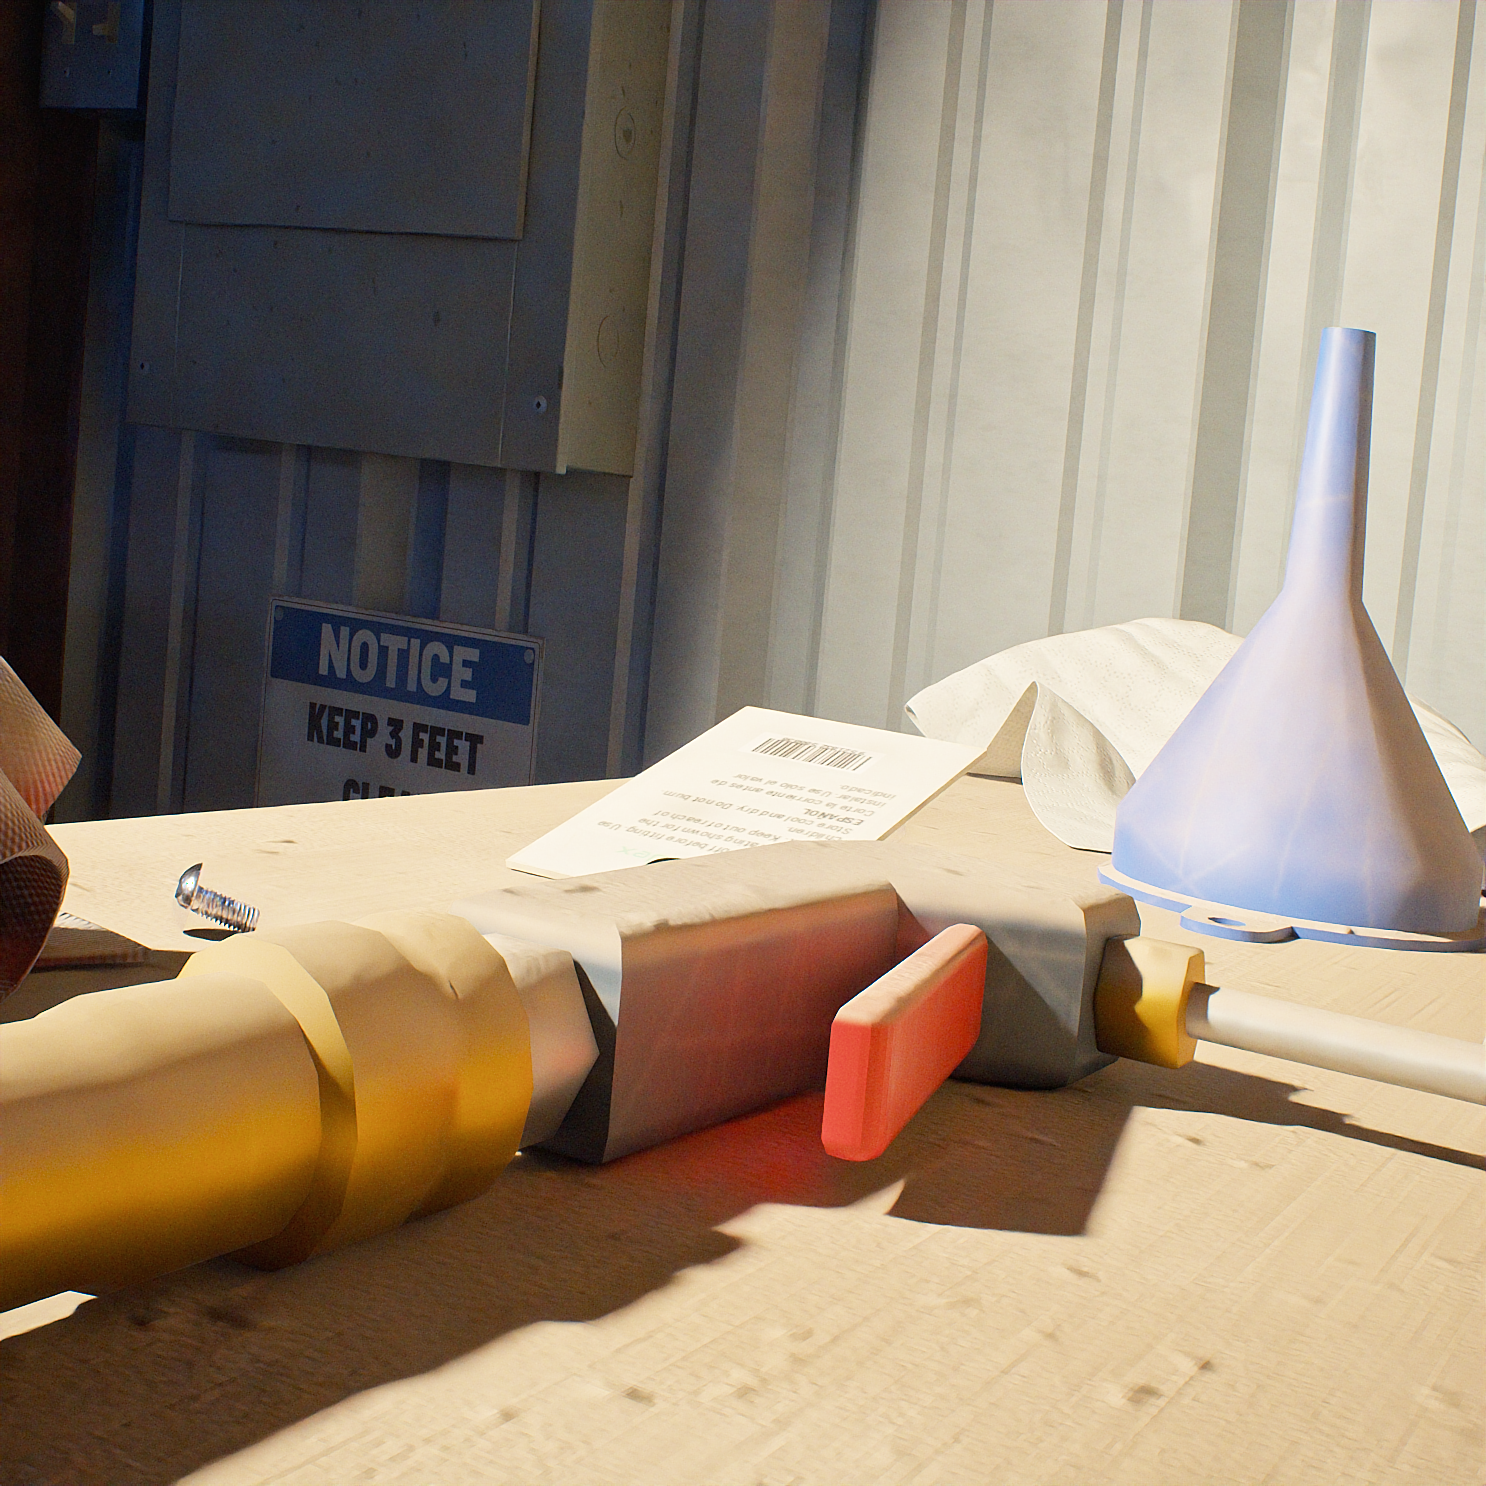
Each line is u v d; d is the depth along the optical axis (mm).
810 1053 259
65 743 282
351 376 1385
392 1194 186
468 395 1340
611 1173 224
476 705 1462
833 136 1356
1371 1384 190
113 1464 145
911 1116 237
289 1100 175
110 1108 159
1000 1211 228
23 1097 153
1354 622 469
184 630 1603
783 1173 232
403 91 1347
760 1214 217
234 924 312
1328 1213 243
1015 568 1268
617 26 1320
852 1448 163
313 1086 178
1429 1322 209
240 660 1569
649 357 1394
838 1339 185
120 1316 170
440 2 1331
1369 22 1159
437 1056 189
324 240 1394
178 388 1460
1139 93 1227
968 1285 203
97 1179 157
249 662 1565
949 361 1291
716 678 1371
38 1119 153
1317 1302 211
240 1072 171
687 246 1374
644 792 429
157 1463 146
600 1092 219
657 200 1386
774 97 1347
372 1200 183
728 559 1366
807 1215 218
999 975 278
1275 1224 236
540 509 1435
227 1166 168
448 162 1331
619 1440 159
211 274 1443
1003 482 1270
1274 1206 243
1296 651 467
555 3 1301
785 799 422
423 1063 187
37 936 250
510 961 211
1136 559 1231
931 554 1300
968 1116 265
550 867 397
